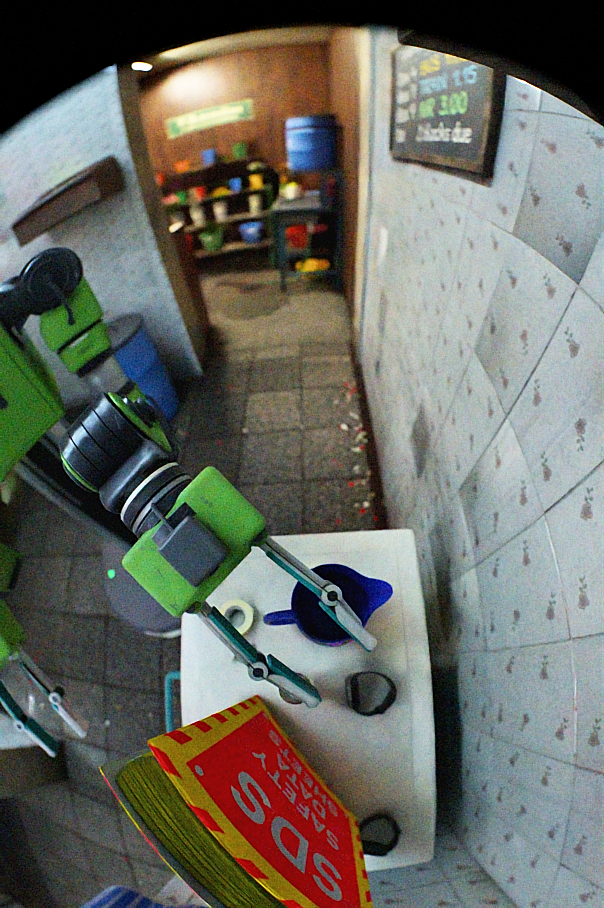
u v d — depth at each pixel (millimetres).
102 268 887
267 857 137
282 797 235
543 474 322
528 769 301
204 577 190
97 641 1131
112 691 1051
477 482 508
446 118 158
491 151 150
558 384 263
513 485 395
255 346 1790
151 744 145
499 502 439
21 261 611
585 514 254
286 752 348
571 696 254
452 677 630
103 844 733
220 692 434
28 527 1355
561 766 237
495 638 454
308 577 248
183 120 761
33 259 165
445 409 609
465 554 576
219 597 490
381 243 827
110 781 133
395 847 327
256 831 156
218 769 188
